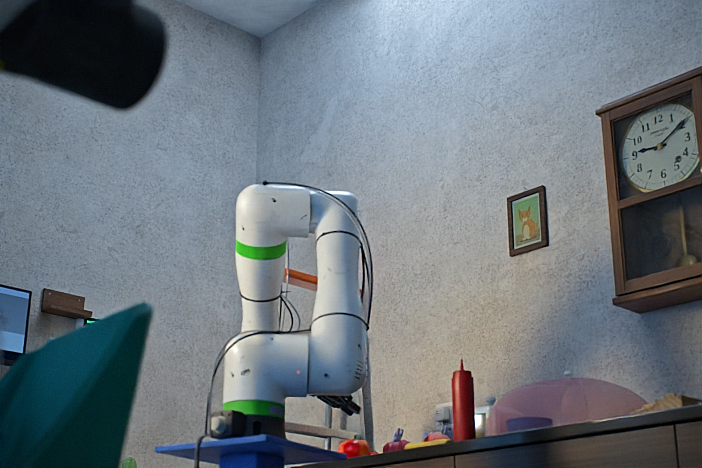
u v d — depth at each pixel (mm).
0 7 908
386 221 3607
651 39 2958
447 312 3297
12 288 3359
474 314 3212
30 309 3451
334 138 3929
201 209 4029
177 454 2267
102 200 3739
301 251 3920
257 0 4196
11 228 3476
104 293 3653
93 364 1523
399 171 3617
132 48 1058
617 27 3058
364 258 2513
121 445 1366
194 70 4174
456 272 3308
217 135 4173
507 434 2444
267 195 2520
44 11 983
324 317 2363
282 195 2522
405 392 3353
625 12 3049
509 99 3311
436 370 3275
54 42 1001
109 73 1053
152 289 3790
